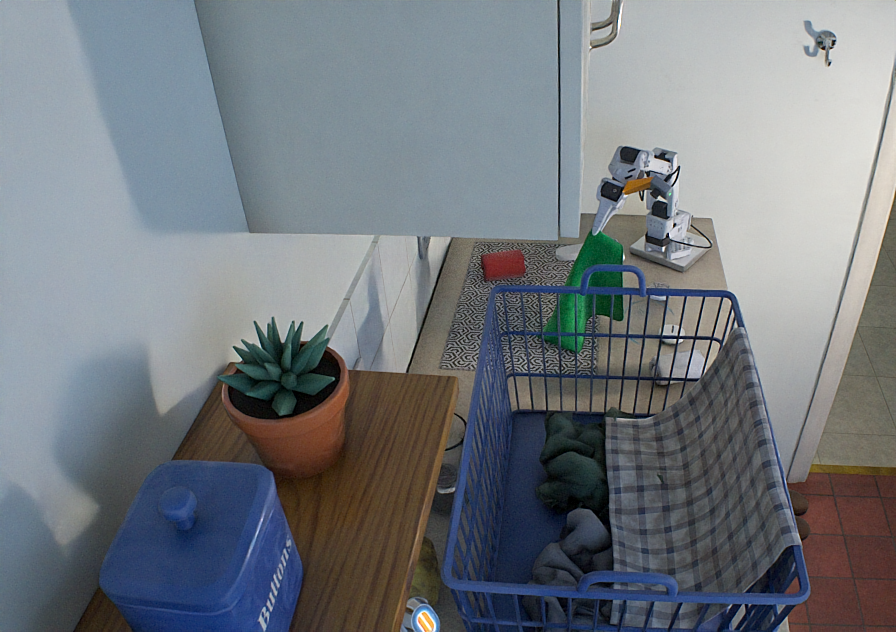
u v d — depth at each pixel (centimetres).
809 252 173.0
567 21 54.9
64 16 43.3
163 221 57.0
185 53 58.1
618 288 110.0
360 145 64.4
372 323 113.0
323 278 93.7
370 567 49.9
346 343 101.2
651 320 142.4
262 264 75.7
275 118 64.1
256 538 40.9
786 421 206.6
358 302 105.6
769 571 78.3
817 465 223.3
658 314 143.7
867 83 145.7
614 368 132.1
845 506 209.6
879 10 136.0
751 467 84.6
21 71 40.2
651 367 127.4
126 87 50.7
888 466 219.8
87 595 48.7
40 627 43.7
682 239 158.7
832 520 206.2
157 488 43.6
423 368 136.0
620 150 130.5
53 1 42.1
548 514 107.0
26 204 41.8
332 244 96.3
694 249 158.4
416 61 58.8
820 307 181.7
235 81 62.5
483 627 93.1
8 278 40.7
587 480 103.7
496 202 65.5
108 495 51.2
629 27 149.3
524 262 161.8
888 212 161.4
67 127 44.8
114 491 52.0
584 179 172.9
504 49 57.0
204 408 64.2
